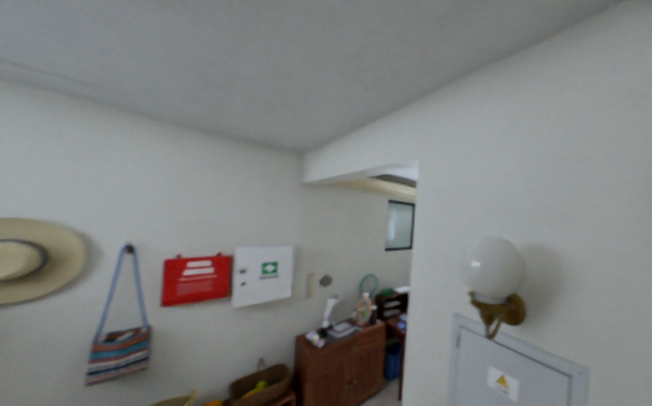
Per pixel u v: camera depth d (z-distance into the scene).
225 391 1.581
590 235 0.479
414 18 0.528
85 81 0.925
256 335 1.700
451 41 0.588
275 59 0.707
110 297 1.172
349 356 1.941
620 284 0.442
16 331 1.011
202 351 1.479
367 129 1.150
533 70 0.577
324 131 1.295
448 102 0.774
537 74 0.570
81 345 1.138
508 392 0.581
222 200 1.508
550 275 0.530
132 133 1.216
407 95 0.858
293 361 1.912
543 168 0.551
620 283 0.442
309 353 1.680
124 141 1.198
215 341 1.525
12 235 0.984
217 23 0.584
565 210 0.514
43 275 1.043
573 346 0.492
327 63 0.708
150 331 1.294
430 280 0.799
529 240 0.567
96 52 0.735
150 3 0.539
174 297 1.335
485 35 0.562
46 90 1.029
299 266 1.902
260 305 1.708
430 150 0.826
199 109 1.118
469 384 0.663
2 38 0.700
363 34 0.585
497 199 0.632
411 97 0.870
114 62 0.782
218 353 1.540
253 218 1.642
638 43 0.438
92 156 1.129
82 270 1.127
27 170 1.008
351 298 2.301
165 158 1.309
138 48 0.701
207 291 1.442
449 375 0.718
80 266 1.106
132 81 0.899
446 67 0.688
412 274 0.866
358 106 0.972
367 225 2.394
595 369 0.464
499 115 0.639
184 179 1.371
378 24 0.552
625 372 0.432
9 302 0.979
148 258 1.284
